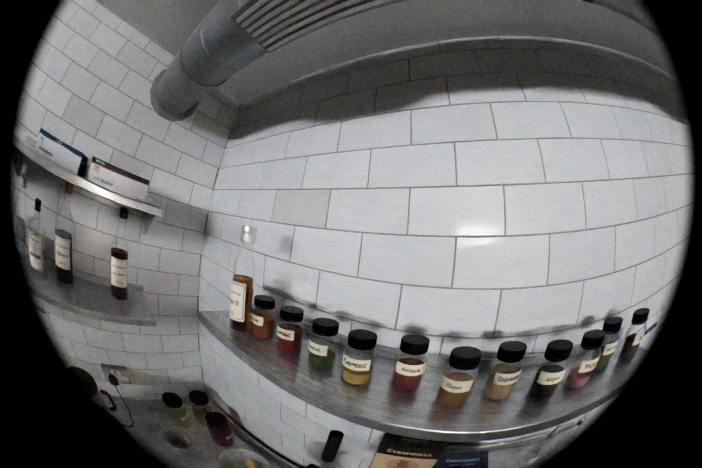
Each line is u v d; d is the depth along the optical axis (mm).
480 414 118
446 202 407
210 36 340
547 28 336
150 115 559
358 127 571
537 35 380
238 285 341
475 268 338
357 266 448
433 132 467
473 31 470
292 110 738
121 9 252
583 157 273
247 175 743
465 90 458
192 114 742
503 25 408
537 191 319
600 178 237
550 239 279
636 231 139
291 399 378
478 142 410
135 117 498
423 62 543
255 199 677
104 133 377
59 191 185
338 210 517
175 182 680
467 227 371
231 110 934
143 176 547
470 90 452
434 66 522
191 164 751
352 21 527
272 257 568
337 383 234
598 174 242
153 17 378
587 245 226
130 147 491
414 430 121
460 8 410
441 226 396
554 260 261
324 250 498
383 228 451
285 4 251
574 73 307
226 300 607
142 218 533
